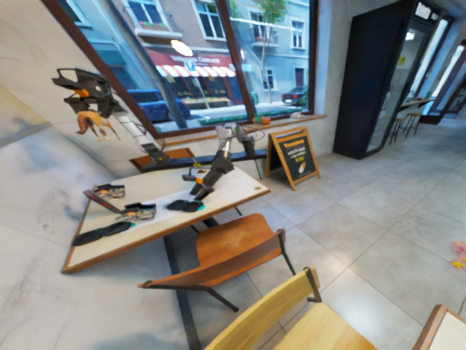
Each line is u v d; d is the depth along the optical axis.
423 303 0.888
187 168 1.027
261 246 0.487
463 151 2.748
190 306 0.914
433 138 3.425
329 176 2.157
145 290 0.709
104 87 0.617
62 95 0.906
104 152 1.145
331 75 1.911
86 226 0.607
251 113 1.785
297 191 1.875
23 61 0.785
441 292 0.931
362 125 2.188
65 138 0.975
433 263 1.081
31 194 0.546
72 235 0.577
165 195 0.769
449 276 1.006
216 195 0.754
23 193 0.524
